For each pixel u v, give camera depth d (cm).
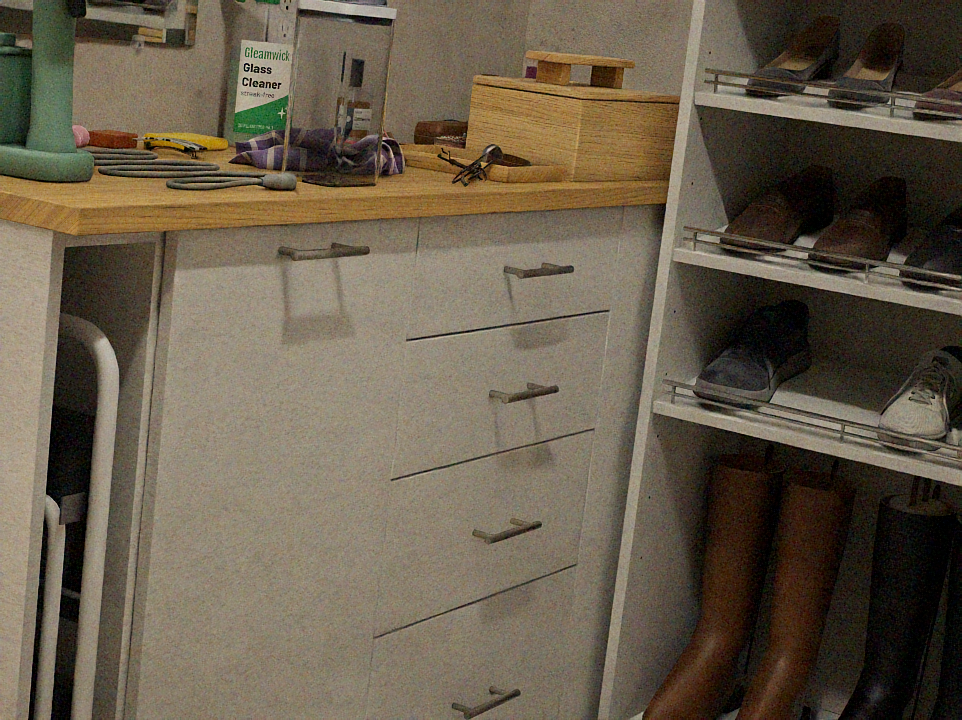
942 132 257.9
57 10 196.6
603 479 287.2
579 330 271.8
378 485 236.4
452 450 249.4
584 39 324.9
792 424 277.3
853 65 278.6
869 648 288.9
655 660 304.5
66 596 201.8
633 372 288.6
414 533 245.5
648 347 284.5
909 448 264.5
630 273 281.5
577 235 266.0
